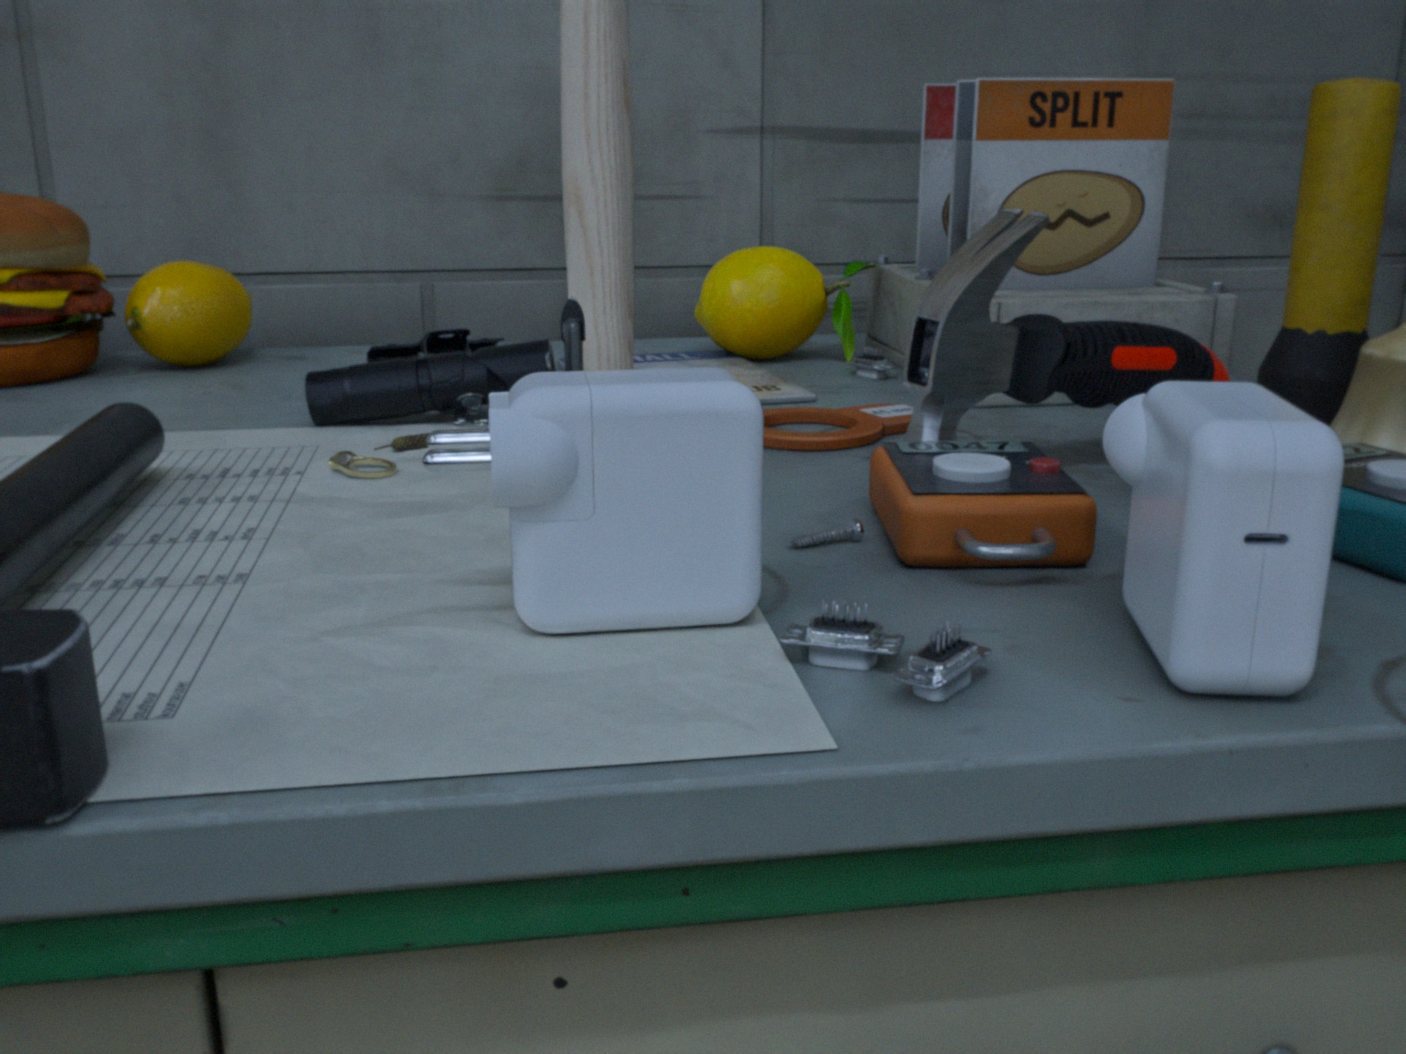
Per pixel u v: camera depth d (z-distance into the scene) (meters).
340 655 0.346
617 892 0.292
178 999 0.302
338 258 0.852
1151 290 0.684
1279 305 0.960
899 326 0.761
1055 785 0.296
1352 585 0.400
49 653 0.257
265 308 0.854
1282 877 0.340
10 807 0.258
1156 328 0.529
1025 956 0.335
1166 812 0.302
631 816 0.282
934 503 0.408
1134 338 0.518
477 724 0.306
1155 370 0.523
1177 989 0.345
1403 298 0.973
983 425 0.617
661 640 0.356
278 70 0.814
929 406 0.484
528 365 0.603
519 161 0.851
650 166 0.865
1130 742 0.298
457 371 0.602
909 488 0.418
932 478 0.427
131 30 0.796
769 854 0.290
